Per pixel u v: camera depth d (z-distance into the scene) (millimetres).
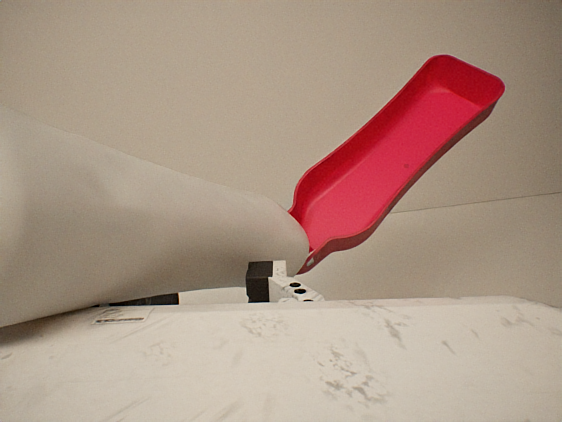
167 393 56
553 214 530
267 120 455
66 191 67
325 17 390
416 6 392
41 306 70
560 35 426
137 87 415
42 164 66
